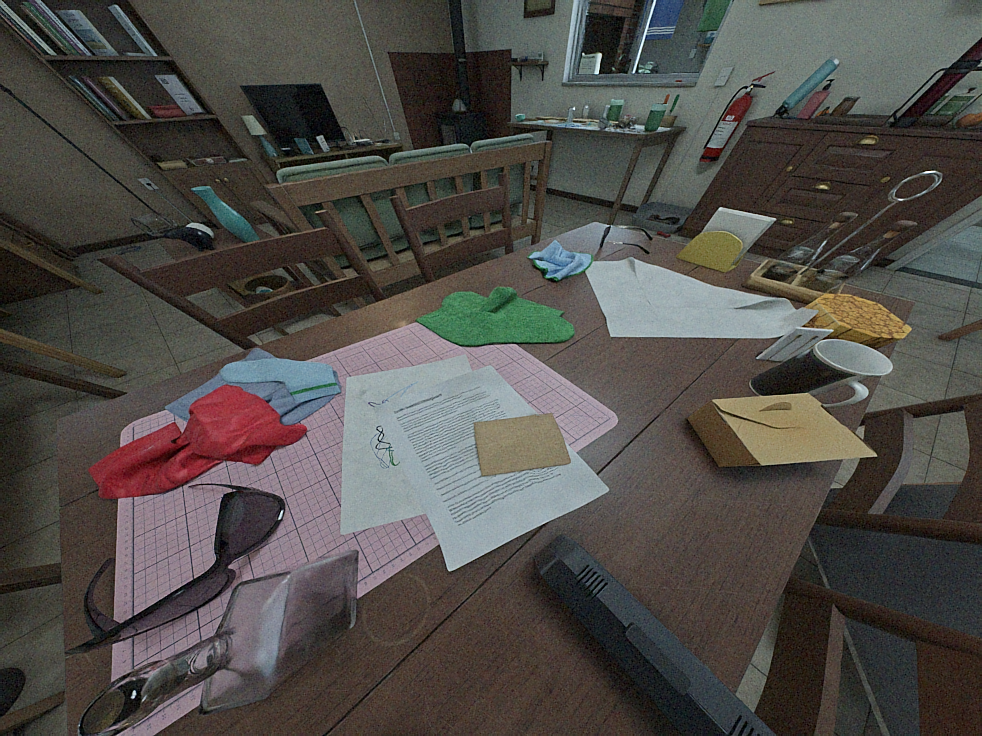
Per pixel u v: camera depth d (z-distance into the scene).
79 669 0.211
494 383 0.396
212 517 0.280
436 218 0.656
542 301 0.542
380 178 1.169
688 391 0.386
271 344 0.465
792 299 0.532
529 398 0.377
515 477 0.303
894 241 1.667
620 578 0.244
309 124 2.478
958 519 0.311
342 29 2.322
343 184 1.104
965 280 1.872
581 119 2.412
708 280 0.588
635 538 0.265
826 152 1.597
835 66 1.472
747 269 0.619
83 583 0.247
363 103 2.733
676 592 0.237
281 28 2.138
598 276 0.604
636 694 0.199
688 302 0.530
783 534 0.266
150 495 0.296
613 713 0.193
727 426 0.286
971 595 0.395
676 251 0.685
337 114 2.677
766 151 1.740
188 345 1.517
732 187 1.965
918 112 1.362
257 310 0.548
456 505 0.283
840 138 1.530
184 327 1.628
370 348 0.451
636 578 0.244
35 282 1.828
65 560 0.259
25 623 0.745
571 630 0.222
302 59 2.308
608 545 0.261
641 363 0.424
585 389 0.390
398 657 0.213
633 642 0.164
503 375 0.407
